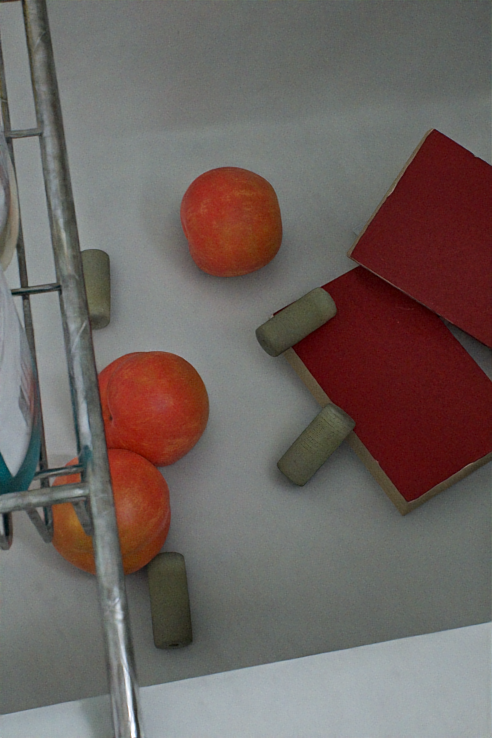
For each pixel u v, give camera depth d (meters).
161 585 0.702
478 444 0.754
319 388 0.776
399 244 0.770
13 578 0.727
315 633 0.716
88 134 0.887
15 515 0.747
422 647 0.314
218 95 0.887
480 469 0.774
